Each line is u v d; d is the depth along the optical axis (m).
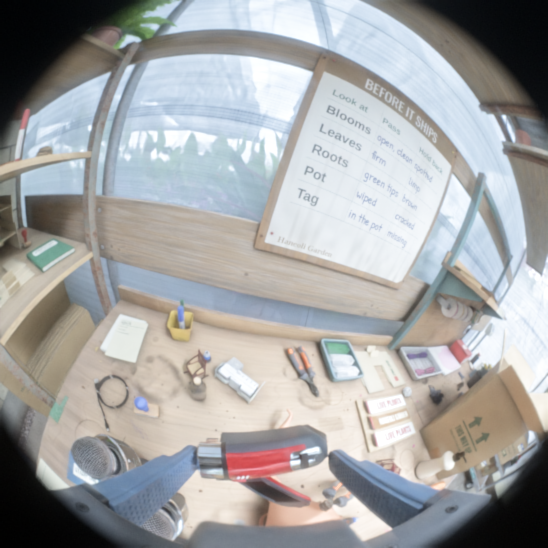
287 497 0.079
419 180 0.393
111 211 0.382
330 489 0.167
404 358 0.667
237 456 0.086
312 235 0.482
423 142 0.322
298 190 0.415
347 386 0.511
